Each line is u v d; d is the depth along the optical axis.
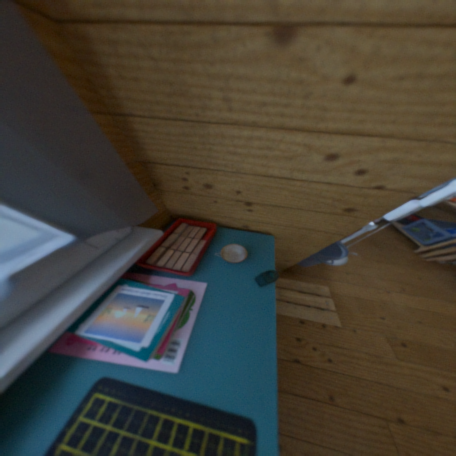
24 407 0.190
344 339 0.702
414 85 0.172
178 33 0.171
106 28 0.178
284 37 0.159
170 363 0.231
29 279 0.189
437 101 0.179
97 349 0.239
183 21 0.164
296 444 0.458
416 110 0.190
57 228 0.203
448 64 0.155
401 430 0.494
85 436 0.175
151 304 0.264
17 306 0.198
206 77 0.200
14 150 0.132
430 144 0.219
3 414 0.184
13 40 0.104
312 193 0.346
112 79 0.222
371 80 0.175
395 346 0.692
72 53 0.201
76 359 0.230
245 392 0.214
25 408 0.189
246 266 0.405
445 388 0.586
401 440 0.478
